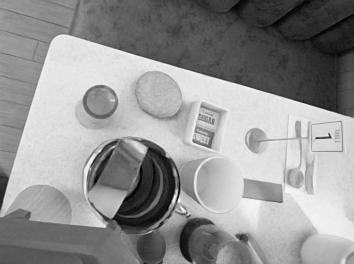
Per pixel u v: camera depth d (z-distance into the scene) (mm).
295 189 653
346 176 708
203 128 612
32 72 1255
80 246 96
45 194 427
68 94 547
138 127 575
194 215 572
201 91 635
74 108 545
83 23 899
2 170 1142
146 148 356
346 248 542
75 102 548
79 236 105
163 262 535
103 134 551
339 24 1047
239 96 662
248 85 1026
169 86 557
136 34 936
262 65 1062
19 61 1248
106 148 331
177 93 561
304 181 665
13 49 1251
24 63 1253
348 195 697
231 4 1001
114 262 96
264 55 1075
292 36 1105
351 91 1161
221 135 588
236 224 594
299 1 927
